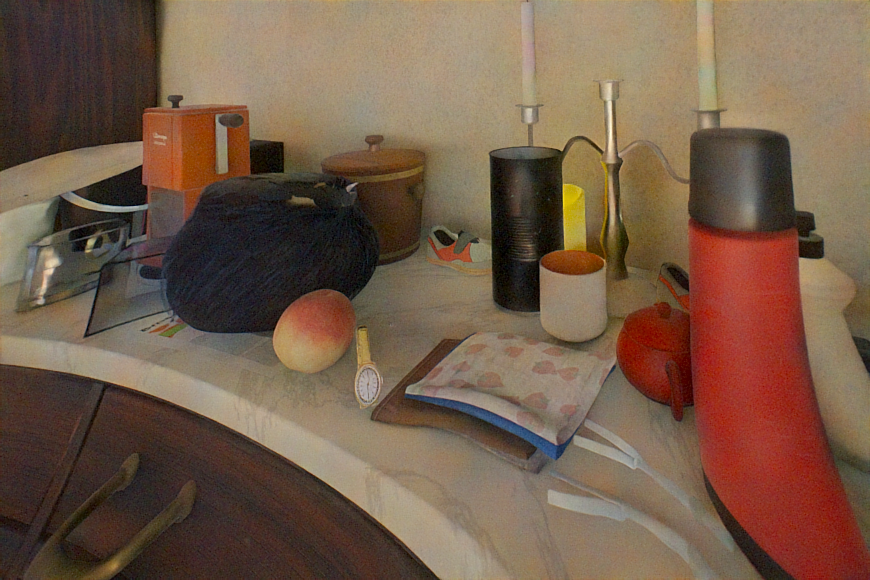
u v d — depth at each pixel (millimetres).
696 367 367
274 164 1099
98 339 627
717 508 362
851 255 636
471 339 547
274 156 1100
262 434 461
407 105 1021
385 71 1053
